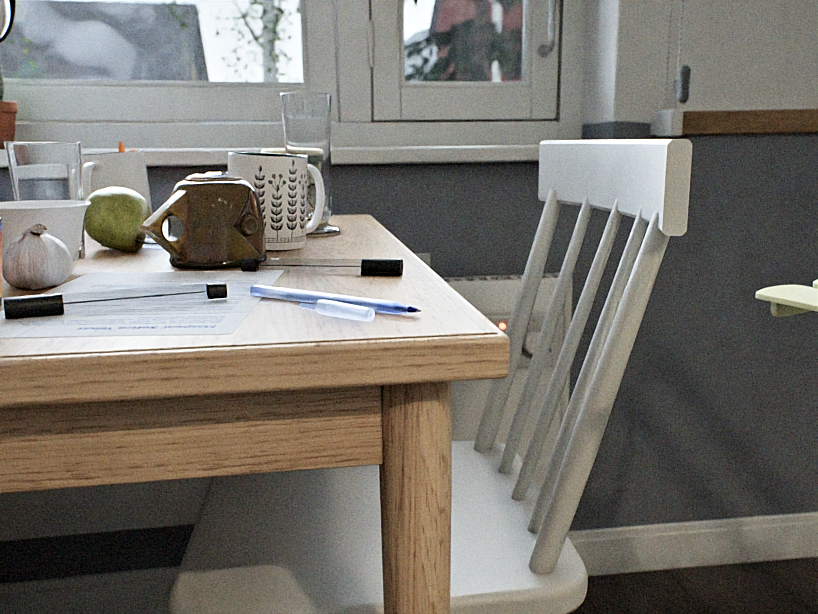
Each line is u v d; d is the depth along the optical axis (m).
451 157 1.360
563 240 1.452
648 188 0.731
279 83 1.474
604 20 1.444
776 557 1.647
